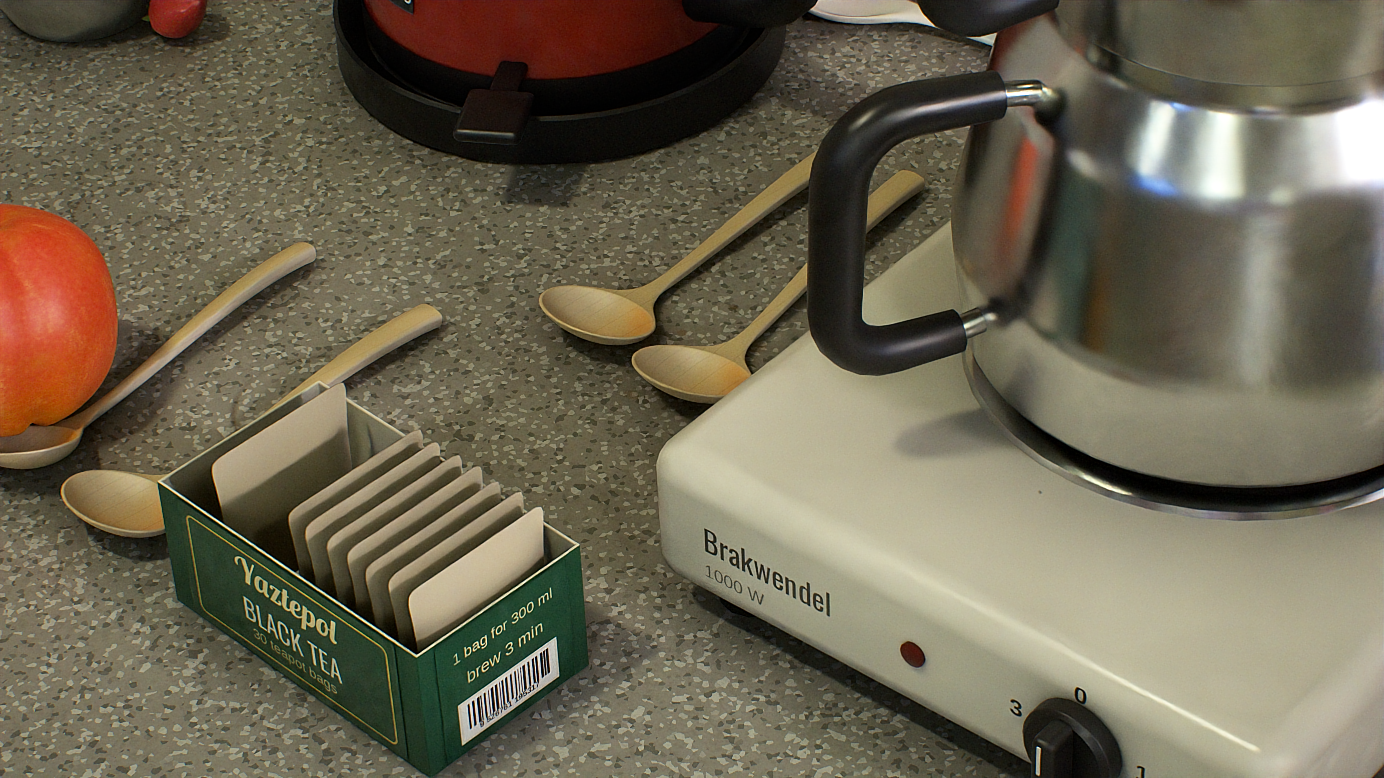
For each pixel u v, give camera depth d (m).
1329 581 1.076
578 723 1.139
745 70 1.395
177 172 1.385
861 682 1.148
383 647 1.101
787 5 1.333
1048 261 1.076
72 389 1.236
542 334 1.297
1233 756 1.028
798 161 1.375
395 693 1.110
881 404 1.150
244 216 1.361
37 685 1.162
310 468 1.171
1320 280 1.047
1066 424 1.104
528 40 1.356
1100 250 1.061
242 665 1.166
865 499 1.114
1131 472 1.113
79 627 1.183
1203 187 1.038
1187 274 1.050
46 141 1.405
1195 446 1.082
